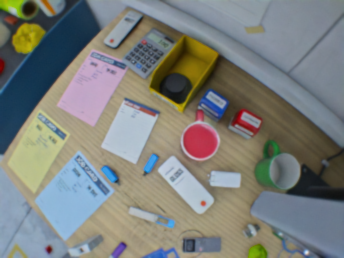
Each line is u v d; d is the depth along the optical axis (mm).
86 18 840
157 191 481
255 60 439
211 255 437
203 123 409
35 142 533
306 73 379
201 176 481
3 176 1478
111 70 560
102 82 554
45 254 1314
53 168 513
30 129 543
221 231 449
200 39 490
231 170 478
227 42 454
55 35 757
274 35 362
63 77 571
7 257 1317
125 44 577
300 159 468
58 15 734
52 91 564
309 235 155
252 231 416
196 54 528
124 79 551
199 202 451
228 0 363
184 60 546
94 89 551
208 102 434
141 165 498
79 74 567
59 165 513
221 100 432
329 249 121
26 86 787
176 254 443
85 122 533
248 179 470
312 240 148
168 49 541
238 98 515
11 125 829
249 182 468
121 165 501
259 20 355
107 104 539
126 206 479
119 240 461
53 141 529
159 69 482
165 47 543
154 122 516
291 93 418
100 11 787
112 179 467
